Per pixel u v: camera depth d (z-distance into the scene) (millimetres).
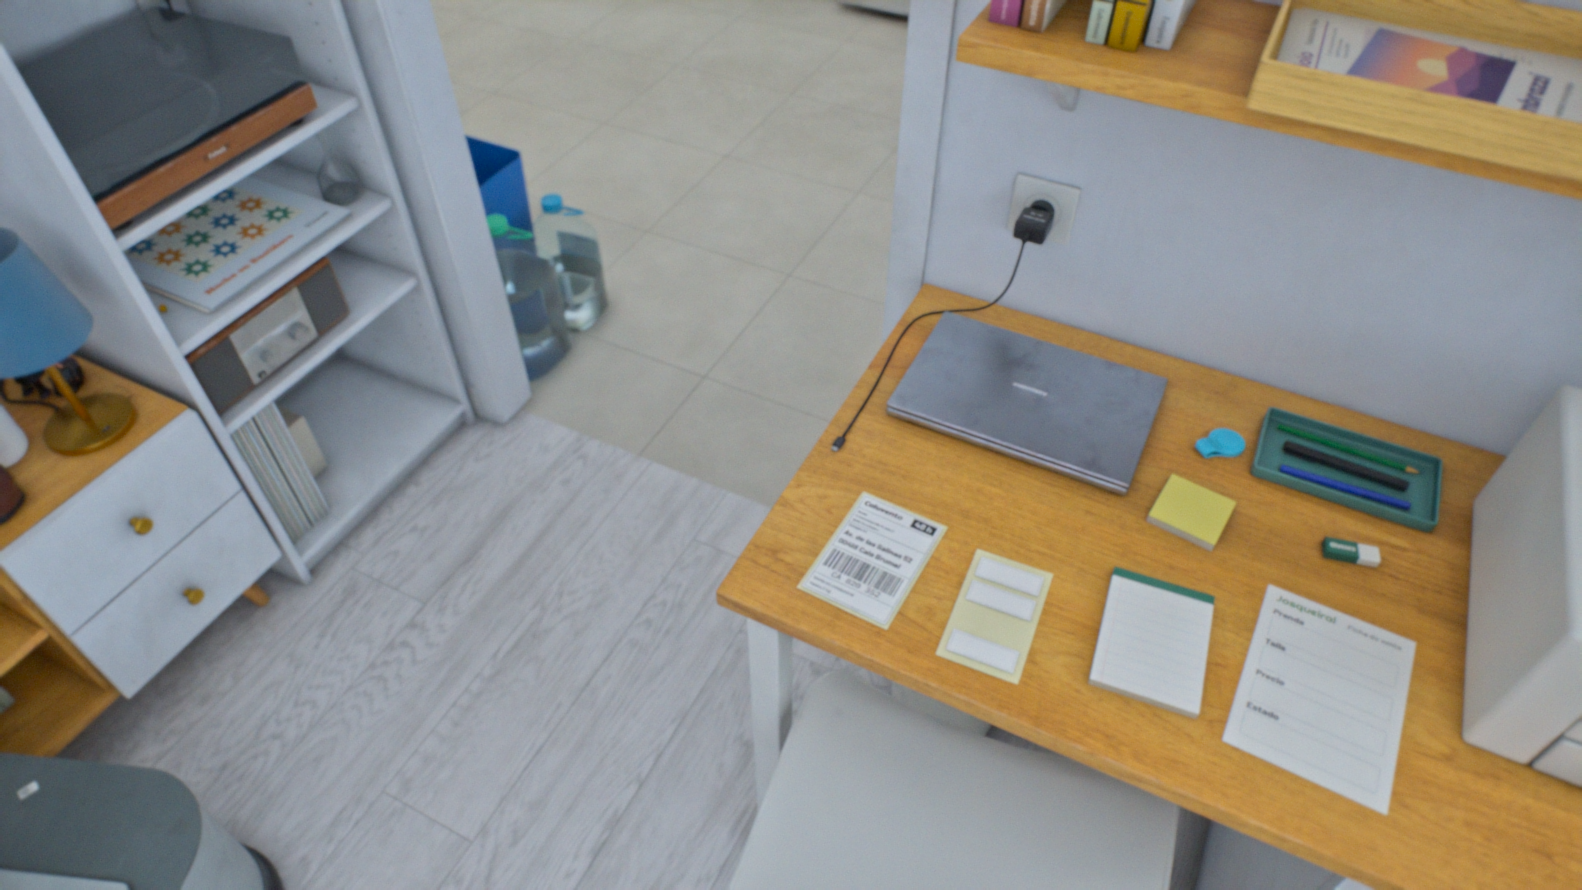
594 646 1889
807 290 2637
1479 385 1191
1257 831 910
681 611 1943
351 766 1723
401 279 1983
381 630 1913
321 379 2300
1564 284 1075
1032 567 1100
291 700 1810
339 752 1741
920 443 1231
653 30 3713
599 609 1946
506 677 1843
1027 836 1183
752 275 2682
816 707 1275
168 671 1851
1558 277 1073
